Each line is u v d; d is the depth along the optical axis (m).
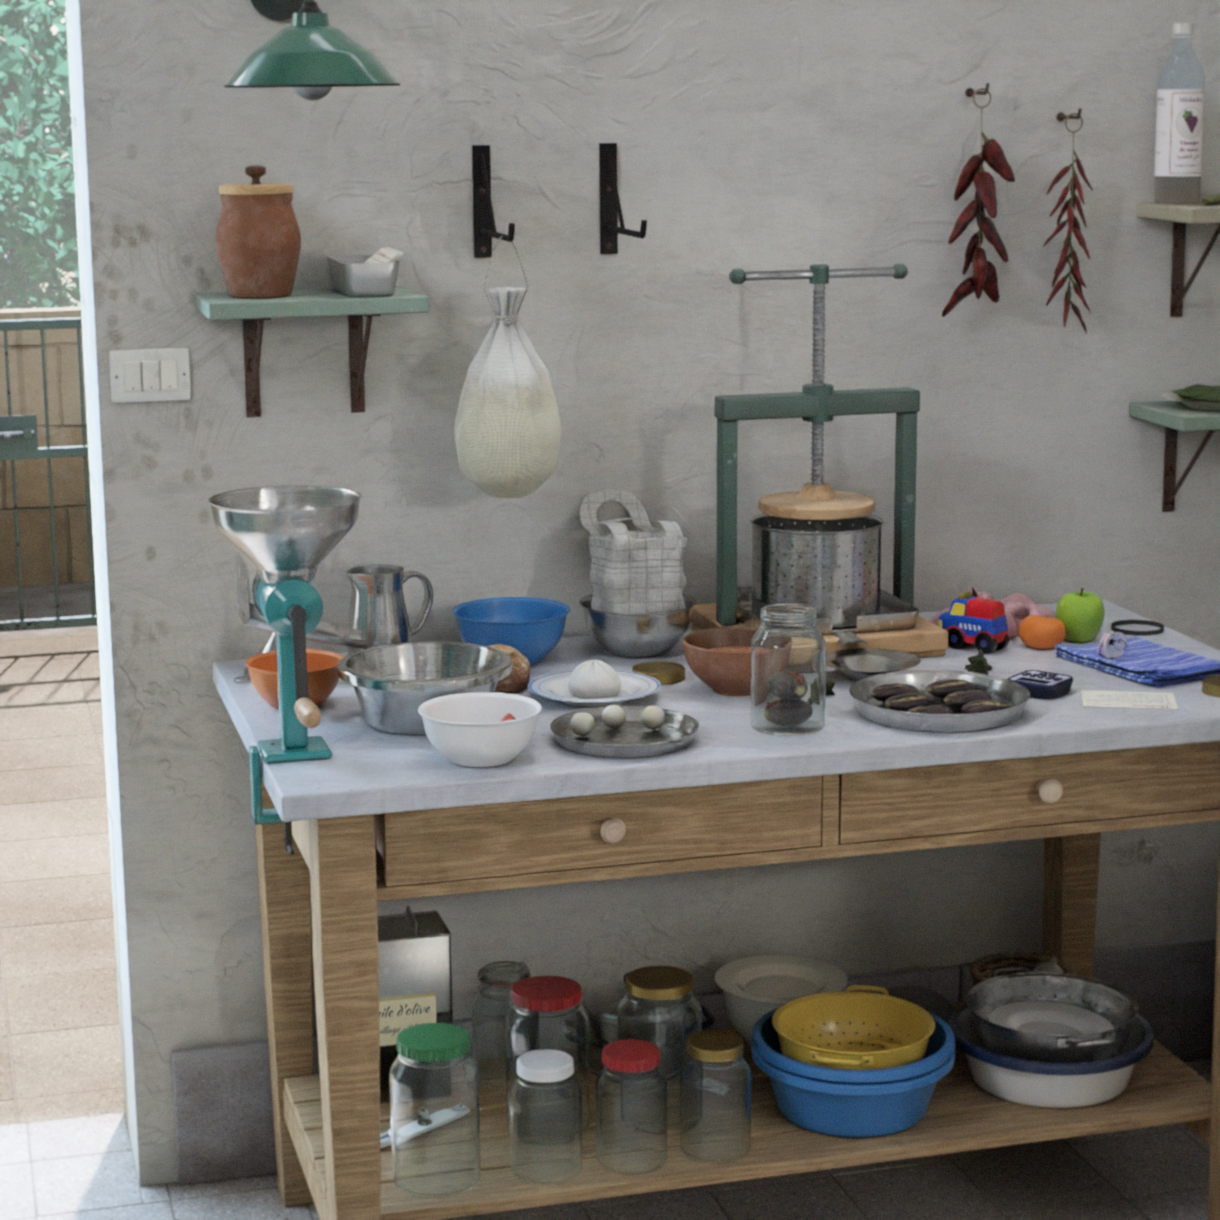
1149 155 4.034
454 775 3.151
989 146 3.893
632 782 3.188
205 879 3.864
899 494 3.832
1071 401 4.087
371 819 3.152
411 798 3.113
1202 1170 3.963
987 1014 3.839
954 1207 3.843
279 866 3.745
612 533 3.810
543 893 4.019
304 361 3.738
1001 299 4.017
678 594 3.755
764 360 3.932
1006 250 4.002
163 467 3.715
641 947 4.084
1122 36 3.979
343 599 3.830
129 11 3.567
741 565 3.993
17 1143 4.101
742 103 3.836
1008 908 4.252
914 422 3.803
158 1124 3.926
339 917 3.168
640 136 3.804
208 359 3.700
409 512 3.829
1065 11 3.945
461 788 3.128
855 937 4.185
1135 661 3.676
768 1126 3.621
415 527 3.837
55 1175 3.980
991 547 4.103
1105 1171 3.963
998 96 3.944
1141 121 4.018
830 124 3.880
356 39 3.661
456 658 3.495
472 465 3.643
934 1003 3.953
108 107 3.587
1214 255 4.102
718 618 3.806
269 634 3.811
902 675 3.545
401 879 3.190
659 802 3.263
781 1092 3.611
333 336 3.742
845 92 3.876
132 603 3.745
